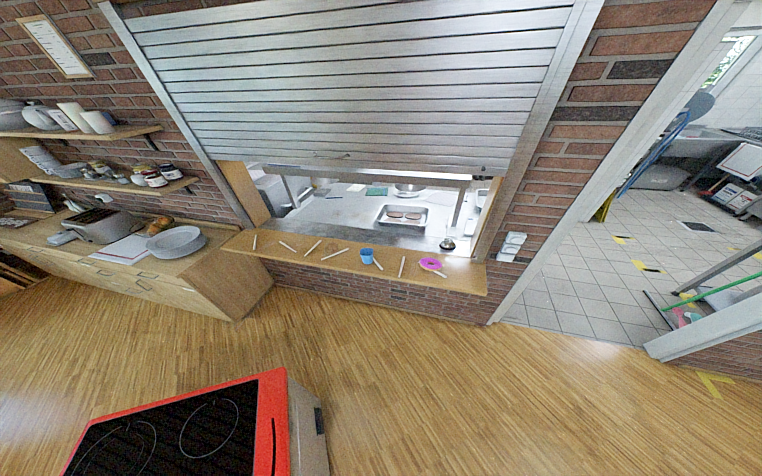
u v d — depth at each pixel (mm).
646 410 1317
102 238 1522
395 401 1400
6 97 1293
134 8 797
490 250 1186
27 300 2172
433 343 1683
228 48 786
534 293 2009
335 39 692
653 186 3397
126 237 1617
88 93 1118
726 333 1213
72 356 1710
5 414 1425
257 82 843
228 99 921
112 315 1995
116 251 1488
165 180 1238
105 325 1916
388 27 641
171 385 1522
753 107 3034
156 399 1459
